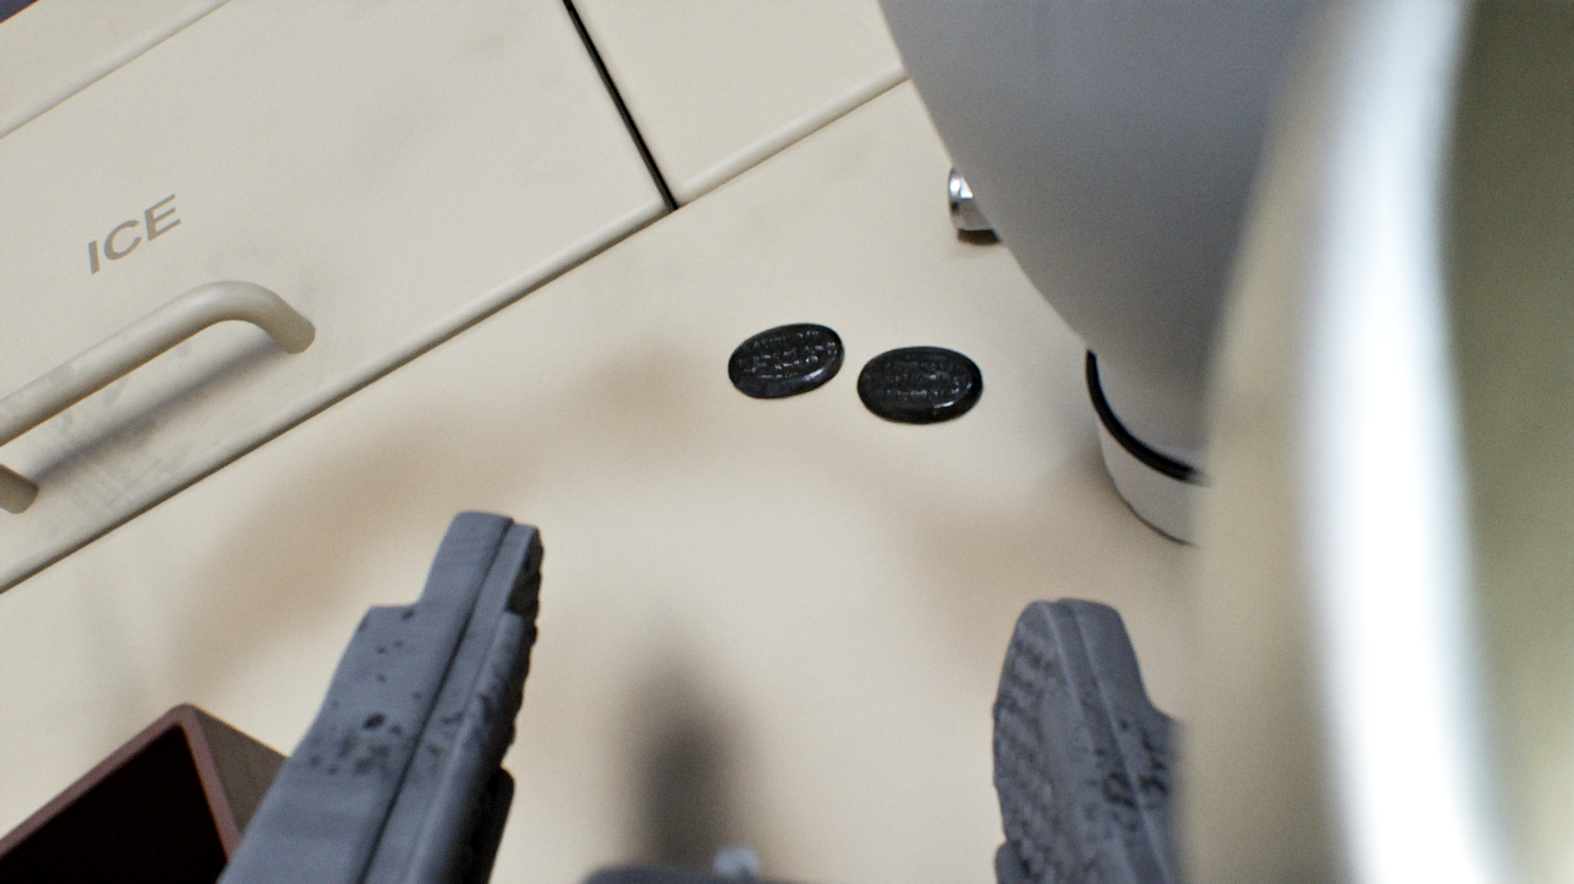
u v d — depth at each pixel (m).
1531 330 0.055
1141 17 0.089
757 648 0.223
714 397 0.251
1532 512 0.063
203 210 0.335
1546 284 0.053
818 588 0.224
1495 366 0.055
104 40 0.390
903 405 0.233
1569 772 0.072
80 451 0.306
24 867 0.178
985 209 0.134
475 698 0.124
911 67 0.118
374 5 0.353
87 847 0.182
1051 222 0.120
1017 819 0.152
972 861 0.194
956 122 0.117
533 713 0.231
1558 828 0.072
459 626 0.132
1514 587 0.065
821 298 0.254
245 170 0.337
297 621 0.259
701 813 0.212
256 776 0.178
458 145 0.314
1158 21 0.089
